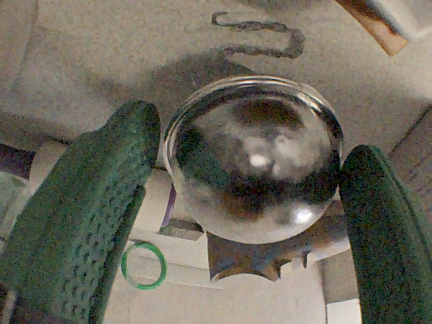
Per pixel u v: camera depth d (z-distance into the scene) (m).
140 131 0.060
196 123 0.066
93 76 0.079
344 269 0.691
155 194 0.127
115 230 0.052
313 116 0.061
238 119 0.058
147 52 0.073
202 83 0.091
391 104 0.088
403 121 0.096
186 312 0.395
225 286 0.481
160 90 0.093
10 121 0.086
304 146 0.057
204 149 0.062
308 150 0.058
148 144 0.069
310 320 0.612
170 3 0.053
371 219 0.058
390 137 0.111
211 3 0.055
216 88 0.061
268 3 0.054
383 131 0.108
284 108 0.058
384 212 0.053
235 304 0.474
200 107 0.068
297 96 0.063
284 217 0.067
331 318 0.680
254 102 0.059
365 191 0.064
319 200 0.067
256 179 0.059
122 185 0.054
